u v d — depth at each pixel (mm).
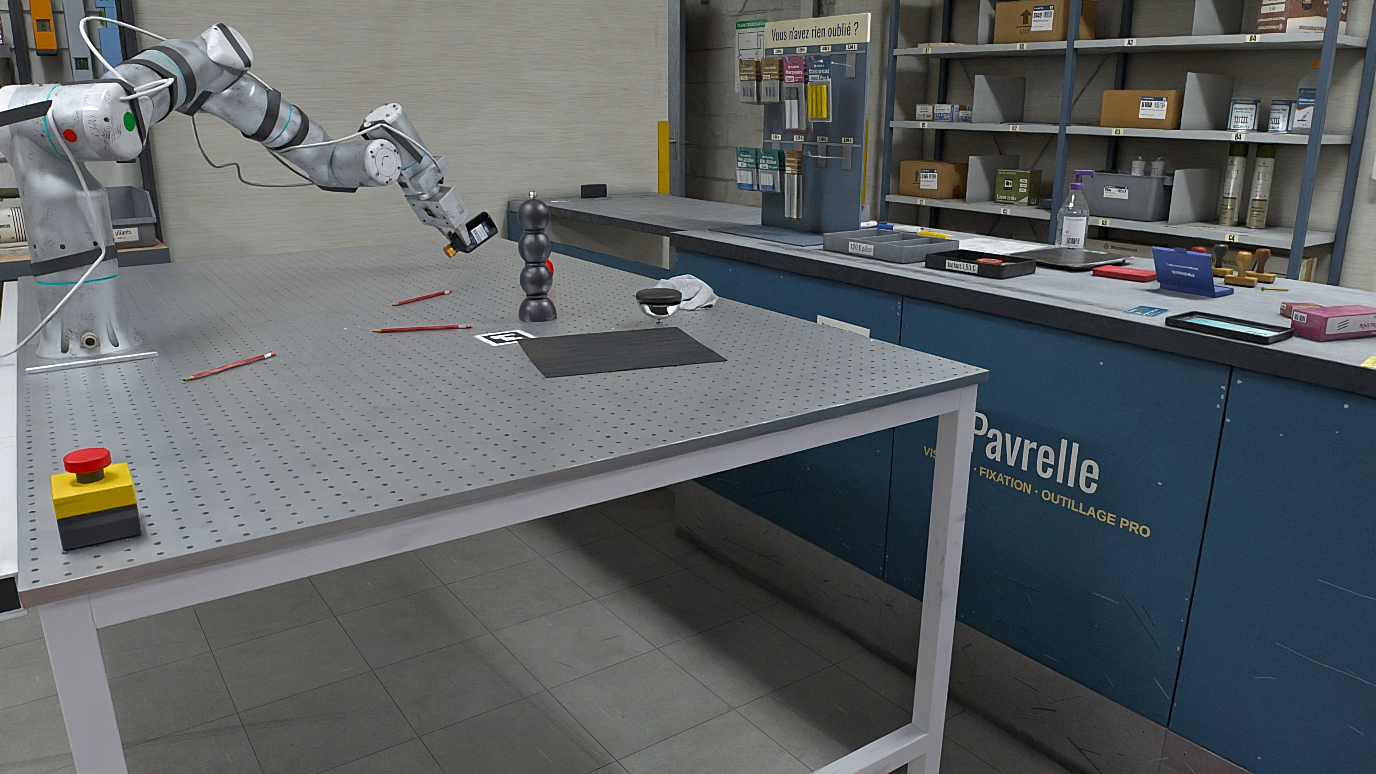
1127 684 1739
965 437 1505
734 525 2683
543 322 1794
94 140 1410
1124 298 1791
